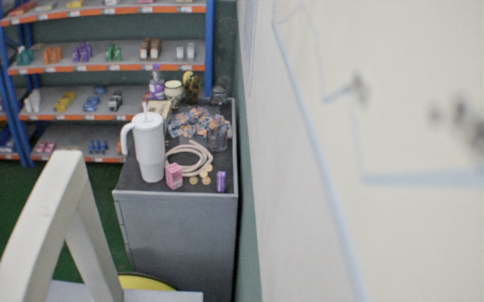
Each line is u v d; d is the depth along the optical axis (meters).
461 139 0.113
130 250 1.377
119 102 2.519
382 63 0.179
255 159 0.867
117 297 1.014
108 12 2.006
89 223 0.803
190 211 1.246
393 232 0.163
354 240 0.213
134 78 2.775
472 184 0.105
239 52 1.794
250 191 0.978
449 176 0.120
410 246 0.145
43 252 0.553
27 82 2.670
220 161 1.380
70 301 1.049
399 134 0.161
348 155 0.231
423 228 0.136
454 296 0.108
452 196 0.117
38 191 0.644
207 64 2.251
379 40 0.181
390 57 0.169
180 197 1.204
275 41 0.582
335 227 0.261
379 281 0.173
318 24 0.305
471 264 0.101
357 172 0.214
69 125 2.974
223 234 1.323
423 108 0.139
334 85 0.262
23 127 2.491
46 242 0.568
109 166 2.787
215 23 2.540
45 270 0.554
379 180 0.182
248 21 1.167
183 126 1.530
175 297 1.113
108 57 2.215
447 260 0.116
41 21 2.417
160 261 1.417
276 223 0.531
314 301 0.304
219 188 1.236
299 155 0.392
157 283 1.350
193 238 1.333
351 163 0.225
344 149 0.239
